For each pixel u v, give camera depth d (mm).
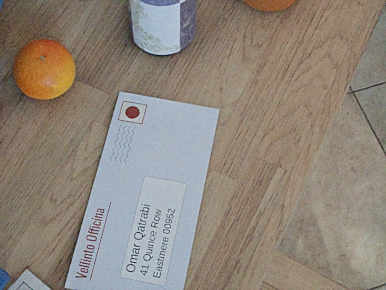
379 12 788
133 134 703
